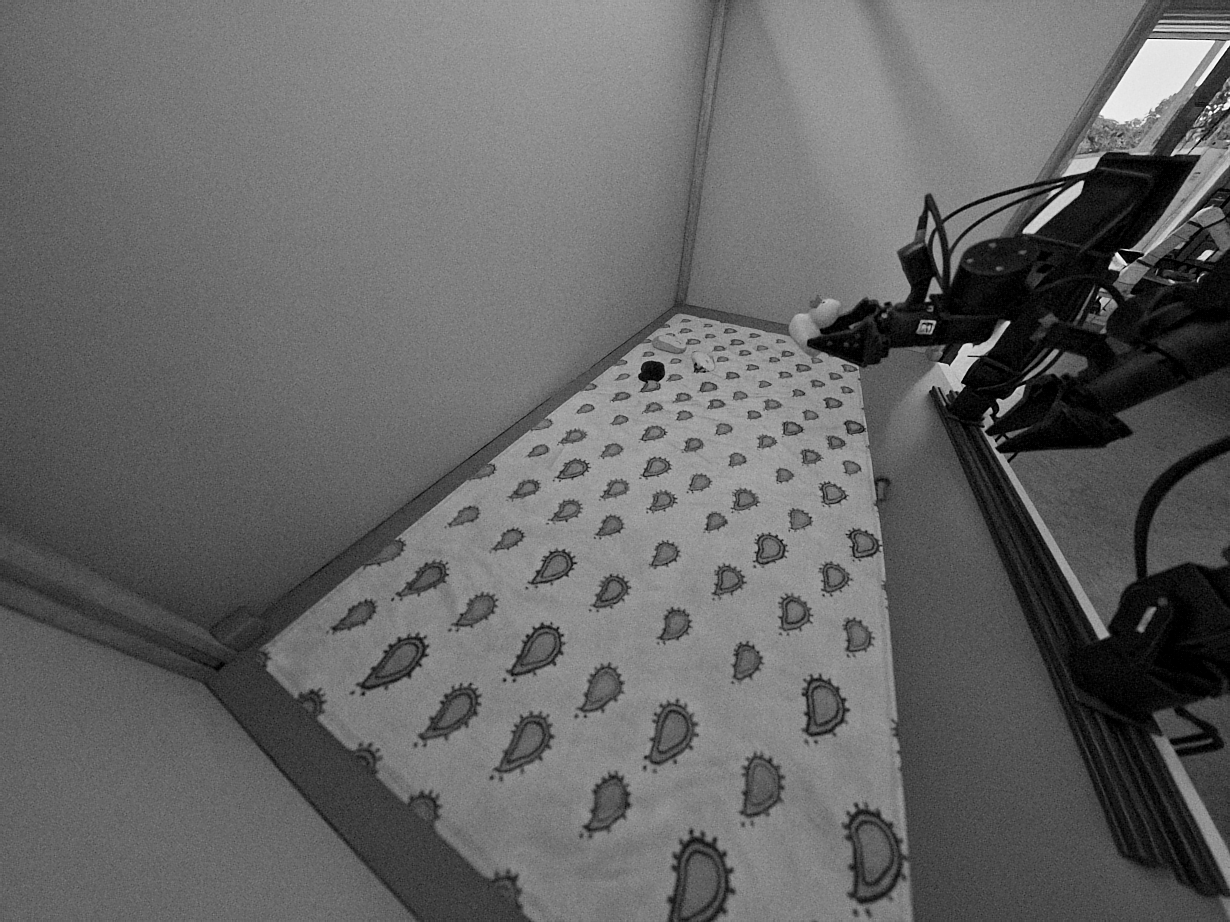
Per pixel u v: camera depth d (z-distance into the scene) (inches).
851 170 35.41
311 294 12.43
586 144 22.88
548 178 20.88
